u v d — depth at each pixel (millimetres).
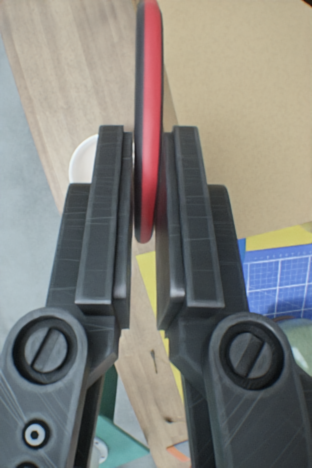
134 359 464
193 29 163
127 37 296
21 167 1214
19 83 318
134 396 497
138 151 53
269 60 167
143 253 392
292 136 184
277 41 162
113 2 281
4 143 1178
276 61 167
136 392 493
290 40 160
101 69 310
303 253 378
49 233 1322
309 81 169
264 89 174
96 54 304
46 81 317
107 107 326
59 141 343
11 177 1232
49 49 303
